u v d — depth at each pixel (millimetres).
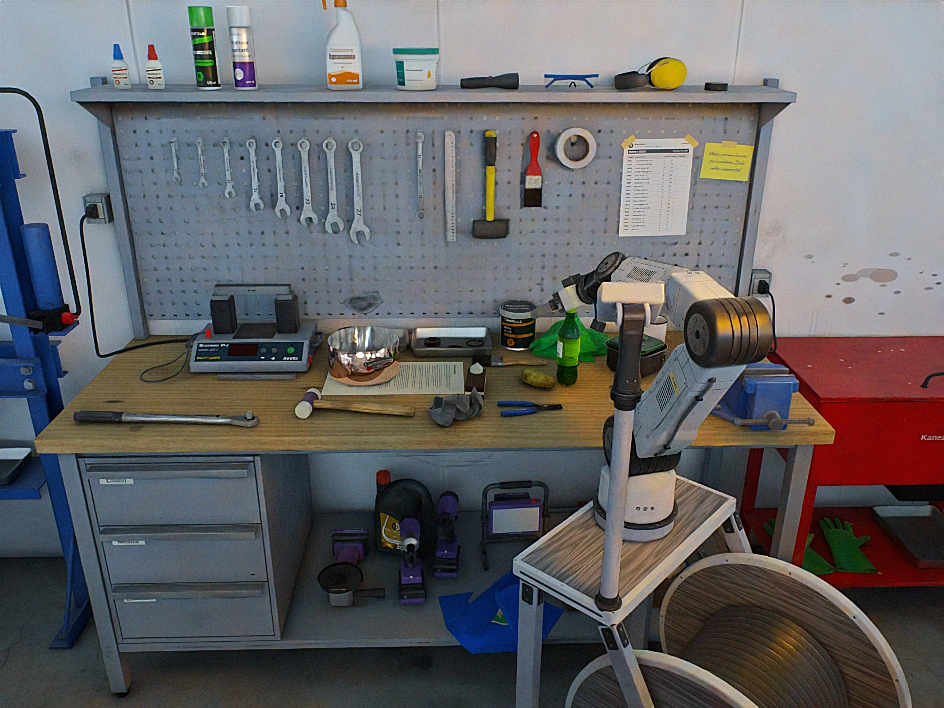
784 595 1721
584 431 2003
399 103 2323
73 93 2060
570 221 2474
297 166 2383
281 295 2355
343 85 2131
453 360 2416
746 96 2116
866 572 2531
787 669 1616
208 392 2202
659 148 2394
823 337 2625
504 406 2130
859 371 2372
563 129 2366
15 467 2470
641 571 1570
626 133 2376
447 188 2398
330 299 2548
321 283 2526
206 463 2037
